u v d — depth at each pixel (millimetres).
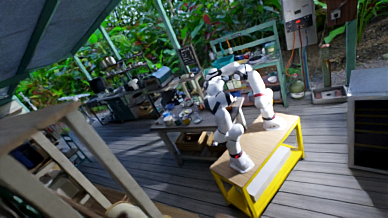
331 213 1543
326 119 2412
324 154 2009
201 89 3915
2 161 438
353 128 1543
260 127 1910
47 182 1000
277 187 1775
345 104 2500
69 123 571
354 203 1544
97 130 5773
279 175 1856
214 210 1981
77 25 3755
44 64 4775
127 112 4886
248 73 1647
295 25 2524
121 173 694
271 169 1838
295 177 1924
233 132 1451
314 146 2144
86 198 1104
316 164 1950
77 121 582
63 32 3680
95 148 621
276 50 2751
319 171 1875
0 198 1234
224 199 2043
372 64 3300
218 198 2084
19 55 3575
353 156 1690
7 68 3763
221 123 1325
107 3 3803
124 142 4278
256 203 1713
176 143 2653
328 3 2353
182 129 2288
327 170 1852
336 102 2584
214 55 3392
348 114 1500
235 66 1715
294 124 1781
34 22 2849
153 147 3580
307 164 1991
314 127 2381
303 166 1990
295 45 2779
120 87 4853
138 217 994
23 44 3299
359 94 1391
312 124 2437
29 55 3667
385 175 1623
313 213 1592
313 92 2939
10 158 449
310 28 2578
